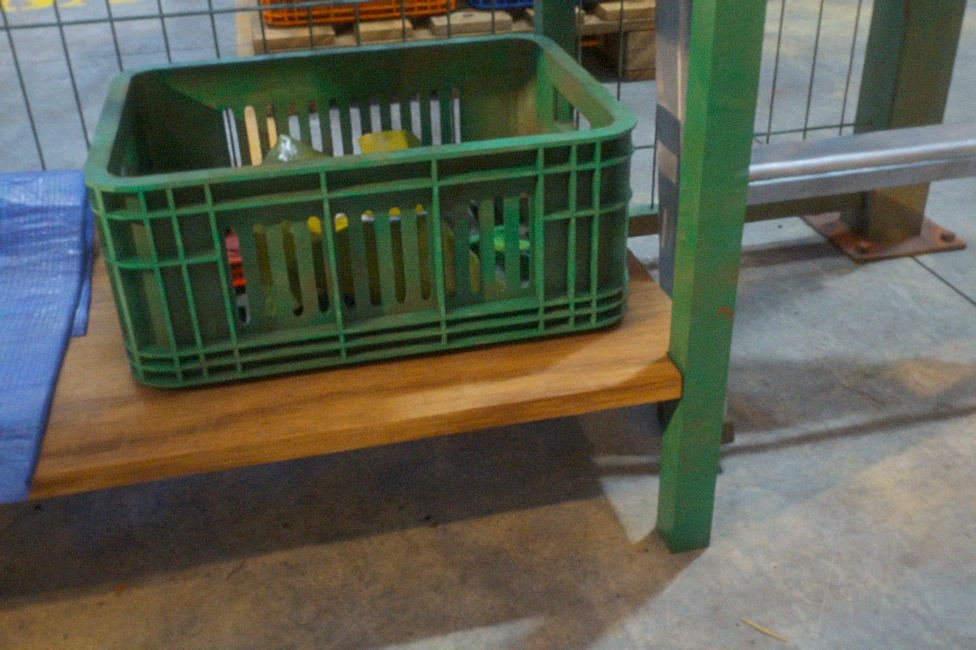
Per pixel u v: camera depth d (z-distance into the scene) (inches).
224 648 30.95
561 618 31.63
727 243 28.44
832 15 95.06
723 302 29.39
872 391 41.84
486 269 30.86
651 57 78.21
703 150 26.86
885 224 52.78
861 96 51.85
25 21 101.49
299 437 28.42
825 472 37.42
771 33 90.16
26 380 30.86
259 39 71.16
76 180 39.28
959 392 41.62
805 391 41.97
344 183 28.51
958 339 45.15
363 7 73.79
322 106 38.14
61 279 36.49
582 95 33.19
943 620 31.15
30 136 71.75
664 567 33.43
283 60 37.00
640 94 76.26
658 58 36.41
